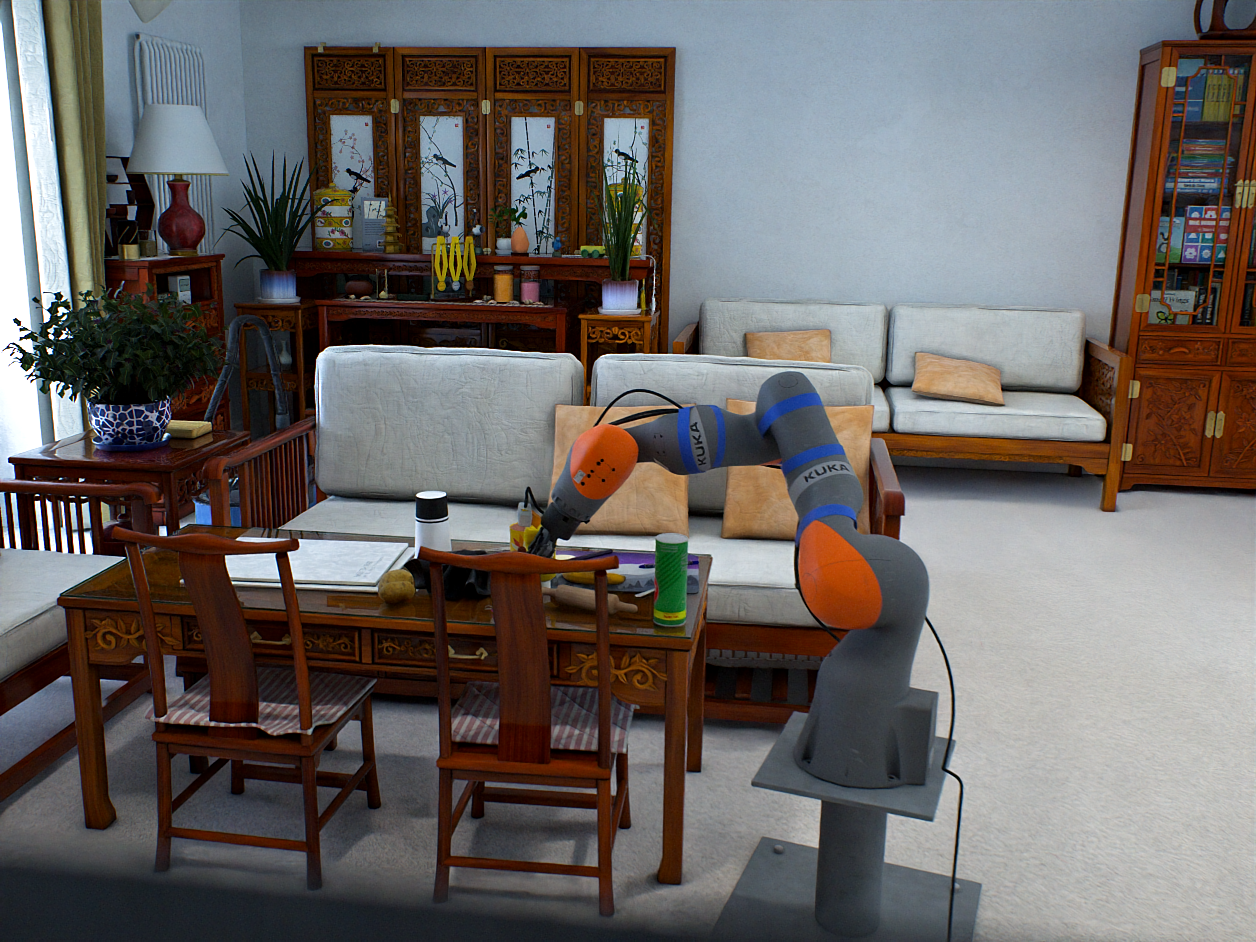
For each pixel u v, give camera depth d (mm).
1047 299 6144
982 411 5556
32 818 2723
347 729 3196
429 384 3756
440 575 2240
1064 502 5708
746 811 2812
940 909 2420
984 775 3008
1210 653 3844
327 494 4027
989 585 4474
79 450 3524
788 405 2355
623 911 83
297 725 2479
